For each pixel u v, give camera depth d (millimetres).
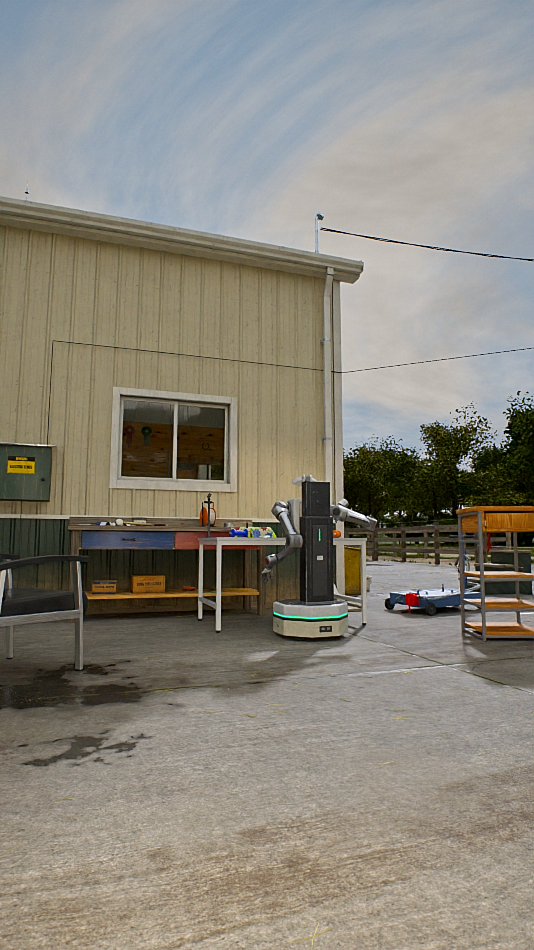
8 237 5546
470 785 1594
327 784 1609
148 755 1826
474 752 1849
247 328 6310
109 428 5683
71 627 4545
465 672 3002
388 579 10535
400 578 10819
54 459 5473
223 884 1126
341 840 1299
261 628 4559
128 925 996
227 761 1781
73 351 5647
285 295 6520
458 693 2584
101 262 5842
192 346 6074
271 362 6363
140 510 5693
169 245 5963
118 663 3217
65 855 1225
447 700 2470
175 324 6037
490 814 1418
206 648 3693
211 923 1005
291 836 1318
